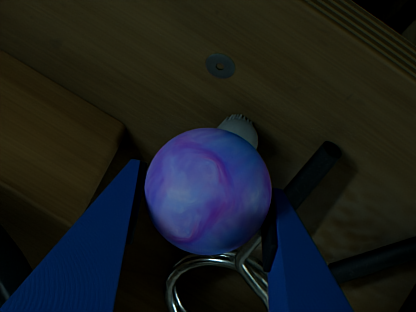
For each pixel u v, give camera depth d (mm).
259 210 236
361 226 373
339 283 392
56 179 352
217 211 231
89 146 367
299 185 353
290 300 209
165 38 340
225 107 355
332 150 340
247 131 340
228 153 233
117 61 358
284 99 340
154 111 371
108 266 209
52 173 353
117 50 354
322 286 216
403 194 351
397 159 340
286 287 213
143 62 353
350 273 383
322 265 225
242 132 340
